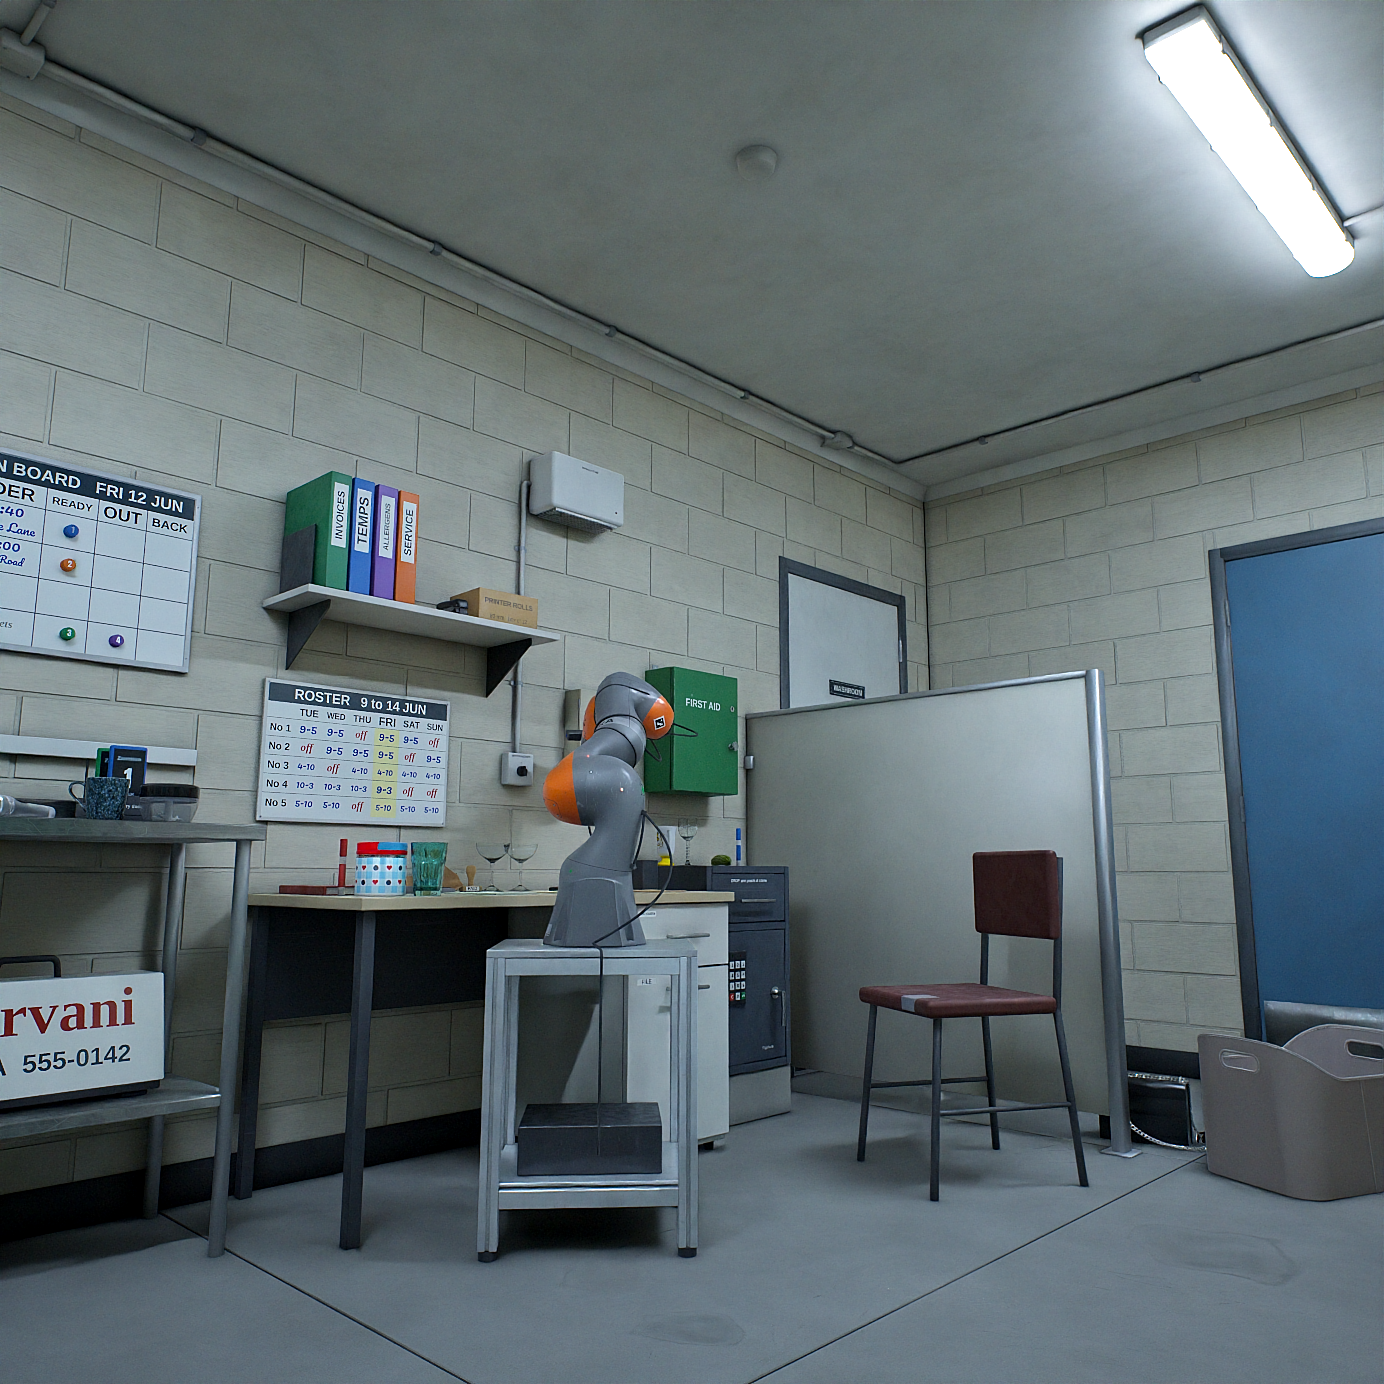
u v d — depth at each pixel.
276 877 2.914
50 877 2.530
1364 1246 2.384
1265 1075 2.820
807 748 4.130
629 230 3.298
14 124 2.652
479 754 3.426
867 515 5.159
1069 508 4.993
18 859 2.487
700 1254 2.323
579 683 3.755
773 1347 1.868
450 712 3.366
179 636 2.787
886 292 3.646
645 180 3.059
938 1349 1.862
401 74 2.655
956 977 3.590
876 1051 3.766
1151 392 4.339
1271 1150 2.795
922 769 3.773
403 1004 3.094
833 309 3.757
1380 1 2.425
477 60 2.609
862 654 5.009
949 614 5.363
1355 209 3.184
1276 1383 1.741
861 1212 2.613
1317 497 4.278
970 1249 2.358
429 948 3.174
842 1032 3.871
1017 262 3.465
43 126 2.703
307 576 2.878
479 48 2.571
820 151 2.934
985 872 3.248
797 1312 2.017
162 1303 2.051
